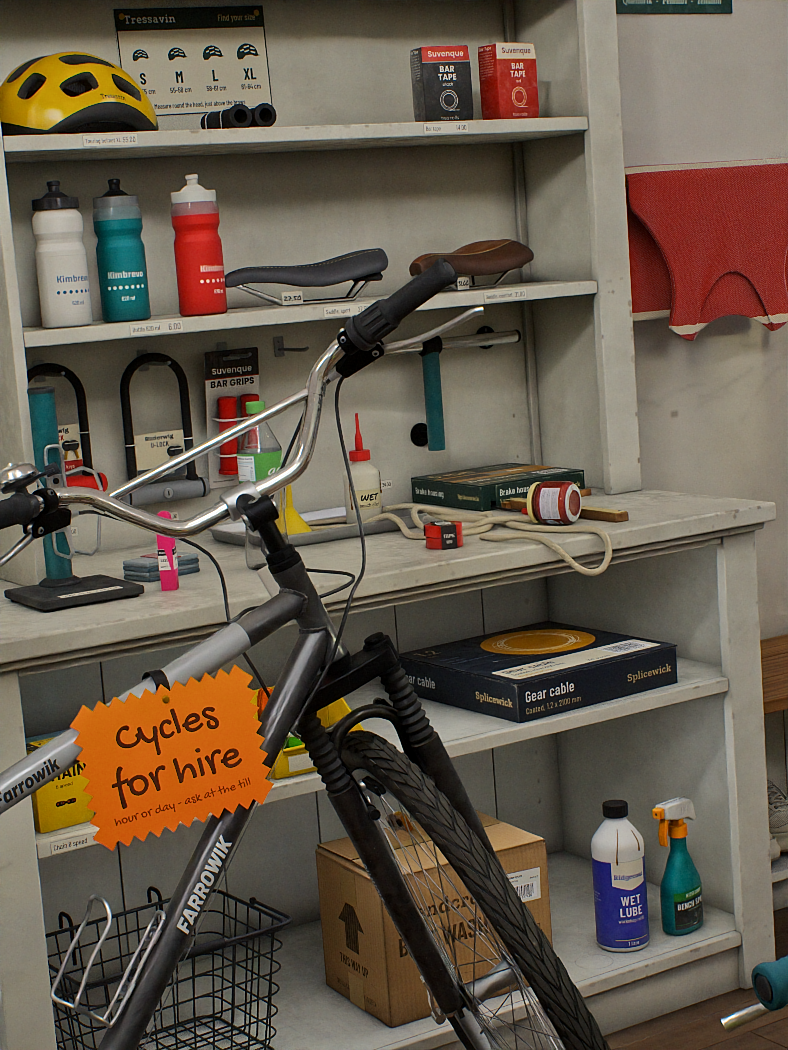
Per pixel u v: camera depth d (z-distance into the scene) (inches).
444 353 134.12
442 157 132.63
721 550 120.72
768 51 148.35
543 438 138.46
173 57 121.13
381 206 130.34
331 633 88.20
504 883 82.56
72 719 121.41
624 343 129.01
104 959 124.08
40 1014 98.17
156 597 103.03
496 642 125.85
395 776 87.38
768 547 152.89
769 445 151.99
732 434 149.80
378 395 131.51
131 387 121.58
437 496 130.79
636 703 117.96
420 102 122.45
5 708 95.70
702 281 140.13
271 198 125.78
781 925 135.87
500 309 136.36
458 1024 106.31
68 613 100.18
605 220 127.25
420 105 122.51
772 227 143.47
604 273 127.59
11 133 107.88
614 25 126.25
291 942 128.66
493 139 129.72
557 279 134.37
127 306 111.96
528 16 132.97
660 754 132.04
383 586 105.66
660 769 132.28
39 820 98.90
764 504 120.51
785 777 154.50
